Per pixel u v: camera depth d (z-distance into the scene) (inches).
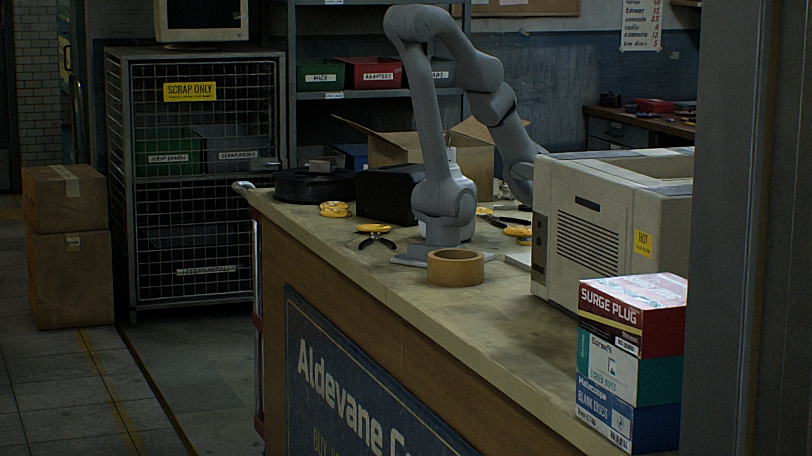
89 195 210.87
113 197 228.13
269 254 129.36
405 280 96.31
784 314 51.47
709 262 54.53
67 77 302.29
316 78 220.17
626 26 255.83
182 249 216.64
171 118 230.11
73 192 209.71
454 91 227.04
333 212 117.82
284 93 216.76
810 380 50.23
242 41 215.16
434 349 89.93
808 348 50.22
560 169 87.00
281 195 124.75
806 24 49.15
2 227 285.46
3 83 319.38
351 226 114.14
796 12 49.62
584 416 68.33
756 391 53.60
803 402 50.71
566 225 86.52
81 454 161.08
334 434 111.69
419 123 98.17
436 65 226.75
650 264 77.20
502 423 80.21
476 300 91.15
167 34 209.94
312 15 234.97
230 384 186.71
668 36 259.45
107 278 212.87
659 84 260.80
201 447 163.62
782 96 50.72
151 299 216.46
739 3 51.47
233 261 222.01
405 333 95.03
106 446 163.67
